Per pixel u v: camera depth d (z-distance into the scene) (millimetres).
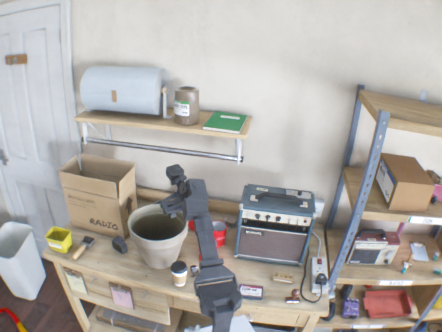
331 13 1190
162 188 1763
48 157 1879
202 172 1662
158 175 1731
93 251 1380
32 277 1987
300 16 1229
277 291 1211
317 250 1430
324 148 1459
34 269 2032
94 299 1452
